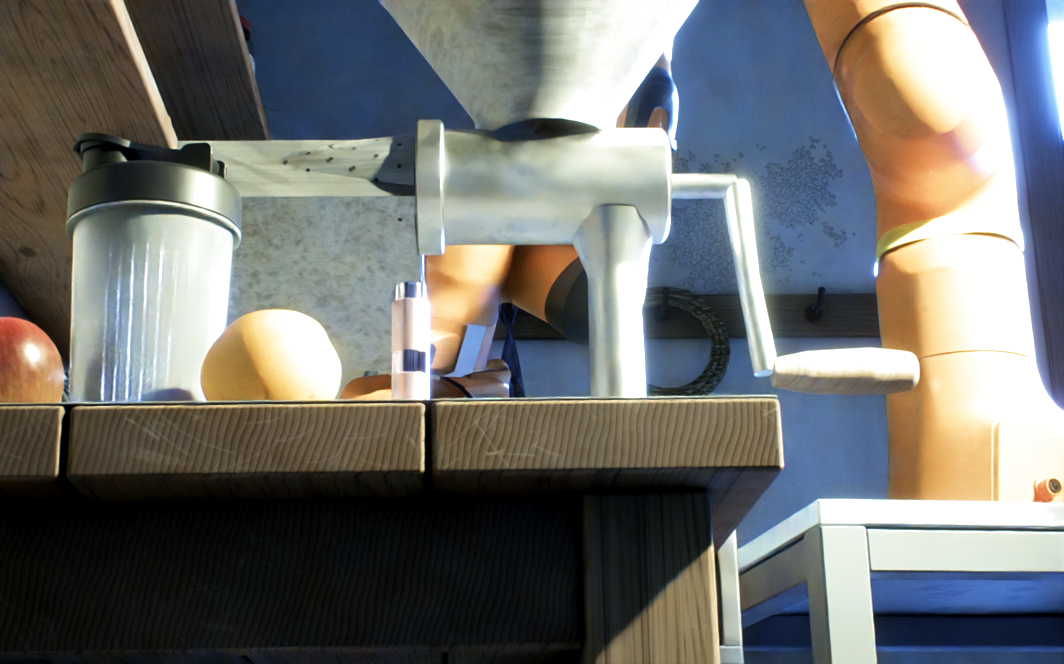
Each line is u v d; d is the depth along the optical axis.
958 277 1.207
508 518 0.777
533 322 2.588
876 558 0.984
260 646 0.754
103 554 0.764
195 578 0.762
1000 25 2.804
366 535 0.771
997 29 2.801
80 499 0.772
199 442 0.736
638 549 0.759
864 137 1.233
